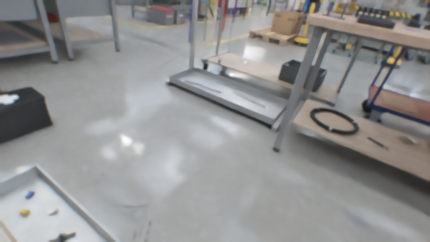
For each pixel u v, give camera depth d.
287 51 4.095
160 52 3.055
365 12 1.260
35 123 1.372
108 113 1.660
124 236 0.924
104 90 1.948
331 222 1.115
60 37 2.403
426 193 1.384
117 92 1.949
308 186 1.302
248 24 6.208
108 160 1.267
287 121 1.397
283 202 1.180
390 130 1.604
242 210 1.105
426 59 4.687
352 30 0.976
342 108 2.290
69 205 0.423
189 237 0.957
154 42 3.433
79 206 0.395
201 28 4.848
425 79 3.709
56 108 1.626
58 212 0.409
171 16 4.588
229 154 1.449
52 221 0.393
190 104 1.940
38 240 0.365
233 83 2.289
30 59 2.293
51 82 1.943
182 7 5.464
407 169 1.253
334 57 4.188
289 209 1.147
